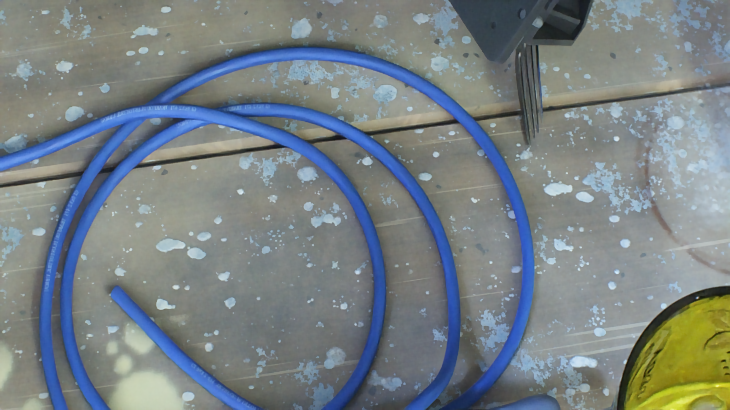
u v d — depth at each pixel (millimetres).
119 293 574
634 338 571
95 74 645
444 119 635
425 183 613
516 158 620
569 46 656
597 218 603
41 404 553
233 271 588
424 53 653
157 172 615
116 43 656
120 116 619
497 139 626
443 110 635
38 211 604
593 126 630
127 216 602
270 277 586
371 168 617
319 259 591
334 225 600
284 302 580
